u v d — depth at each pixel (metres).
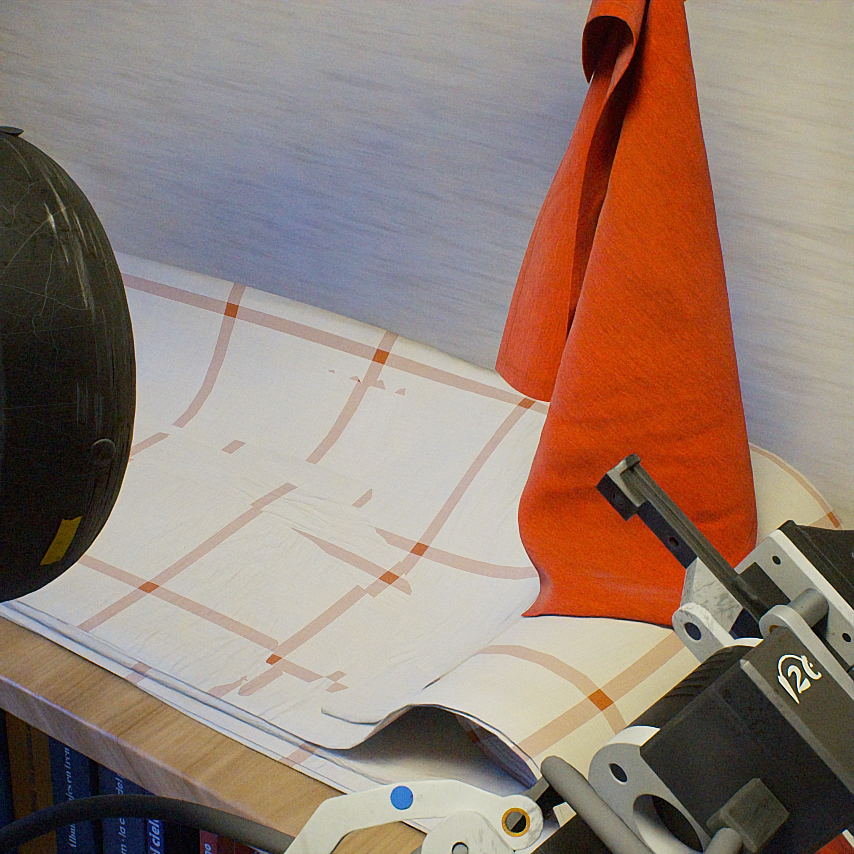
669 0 0.765
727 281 1.062
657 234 0.797
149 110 1.319
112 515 1.073
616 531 0.867
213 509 1.076
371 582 1.004
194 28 1.261
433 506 1.048
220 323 1.189
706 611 0.488
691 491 0.856
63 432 0.332
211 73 1.266
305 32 1.198
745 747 0.381
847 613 0.482
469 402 1.107
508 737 0.764
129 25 1.300
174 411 1.182
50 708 0.911
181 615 0.977
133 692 0.921
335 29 1.181
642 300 0.808
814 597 0.482
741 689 0.377
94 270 0.339
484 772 0.855
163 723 0.897
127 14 1.298
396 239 1.213
